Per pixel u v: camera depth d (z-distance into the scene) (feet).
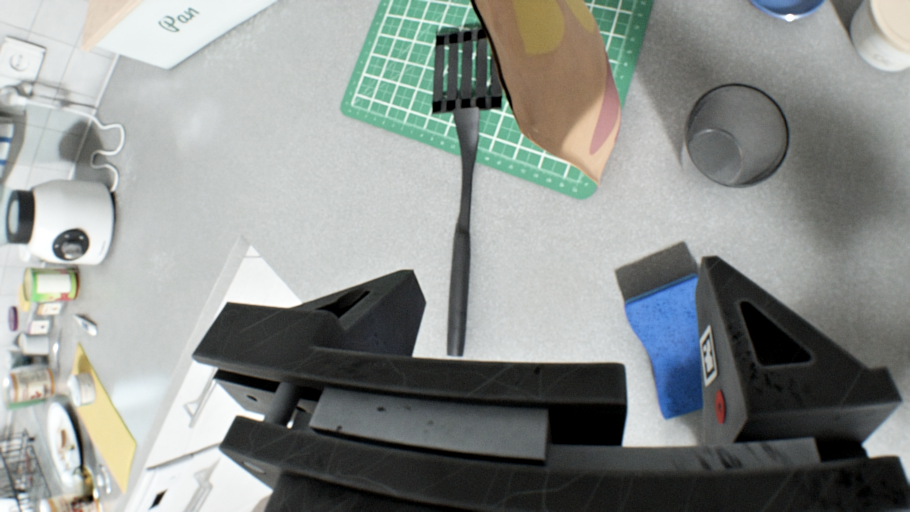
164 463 2.617
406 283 0.409
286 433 0.218
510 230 1.314
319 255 1.656
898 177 0.792
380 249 1.528
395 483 0.181
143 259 2.290
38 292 2.436
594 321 1.145
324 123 1.747
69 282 2.635
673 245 1.075
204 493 2.851
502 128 1.371
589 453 0.187
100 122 2.869
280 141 1.856
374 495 0.185
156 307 2.164
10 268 2.920
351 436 0.219
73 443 2.552
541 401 0.196
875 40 0.778
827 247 0.868
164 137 2.349
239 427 0.227
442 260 1.407
